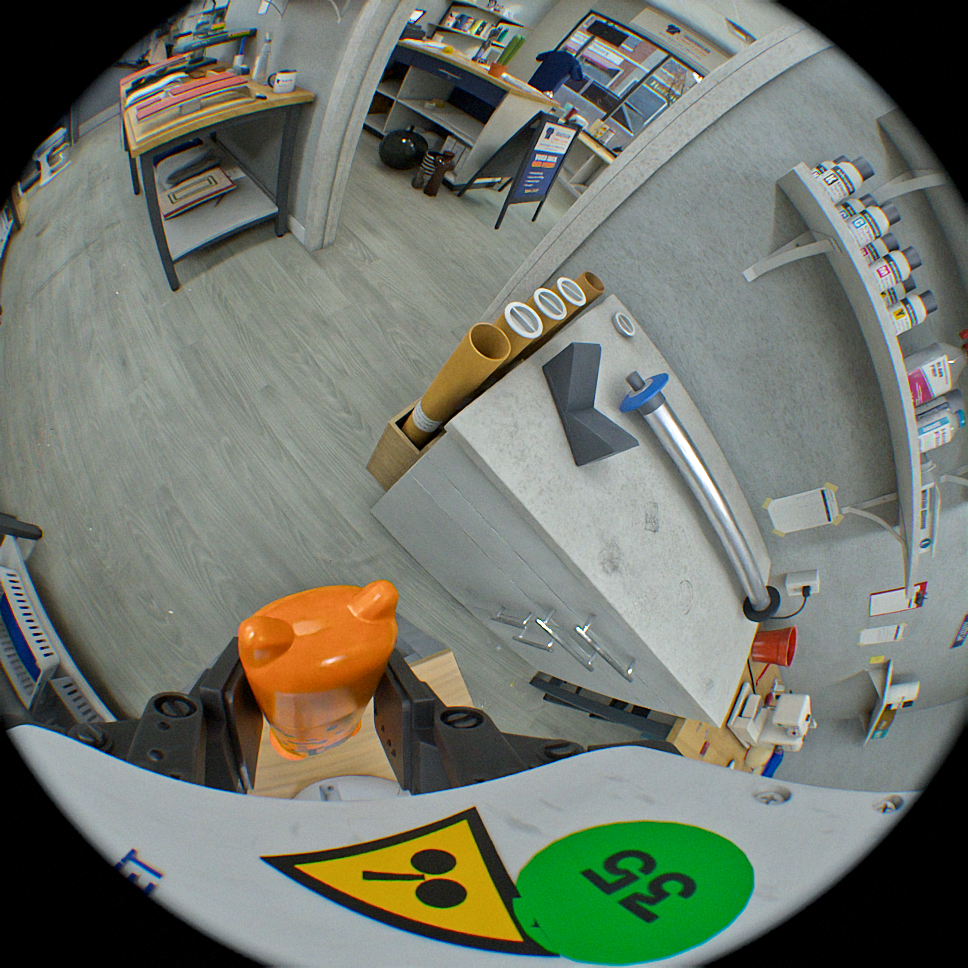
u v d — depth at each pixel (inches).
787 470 24.62
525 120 56.39
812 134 5.95
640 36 40.58
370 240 57.65
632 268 24.21
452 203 72.43
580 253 26.23
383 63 20.18
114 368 29.70
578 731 50.00
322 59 17.77
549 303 17.82
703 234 18.21
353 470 46.09
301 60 18.00
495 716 44.75
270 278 46.16
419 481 23.78
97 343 27.71
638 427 22.03
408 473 24.19
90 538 23.68
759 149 10.20
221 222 35.75
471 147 65.59
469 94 60.25
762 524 30.05
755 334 20.38
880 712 14.18
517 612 30.42
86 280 25.20
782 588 31.99
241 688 2.03
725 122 10.27
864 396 15.01
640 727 28.36
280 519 39.67
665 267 22.25
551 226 90.16
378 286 55.69
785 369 20.00
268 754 9.42
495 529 20.79
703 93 9.18
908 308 6.24
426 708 2.39
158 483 31.87
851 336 13.74
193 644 28.91
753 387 23.19
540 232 85.72
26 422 16.81
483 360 14.77
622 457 20.35
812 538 25.49
